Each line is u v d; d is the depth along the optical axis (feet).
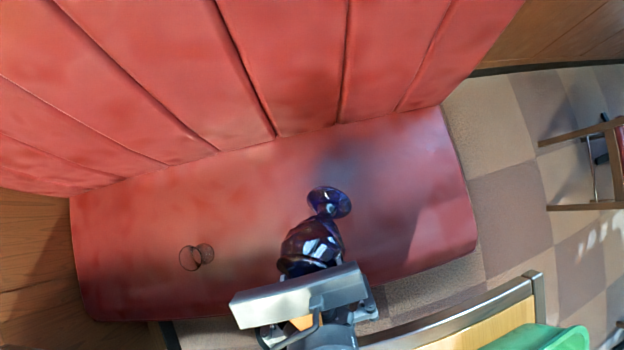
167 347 2.772
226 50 0.925
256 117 1.499
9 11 0.385
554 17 1.991
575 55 3.144
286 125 1.744
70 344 1.441
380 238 1.860
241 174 1.972
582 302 3.032
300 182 1.951
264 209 1.916
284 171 1.970
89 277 1.806
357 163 1.971
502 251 3.243
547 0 1.696
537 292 0.875
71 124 0.980
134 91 0.961
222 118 1.399
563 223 3.276
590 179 3.380
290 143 2.013
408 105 1.881
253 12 0.779
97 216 1.920
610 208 2.164
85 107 0.914
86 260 1.838
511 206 3.342
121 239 1.878
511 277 3.176
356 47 1.086
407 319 3.131
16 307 1.091
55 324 1.383
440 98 1.862
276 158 1.991
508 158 3.453
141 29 0.685
